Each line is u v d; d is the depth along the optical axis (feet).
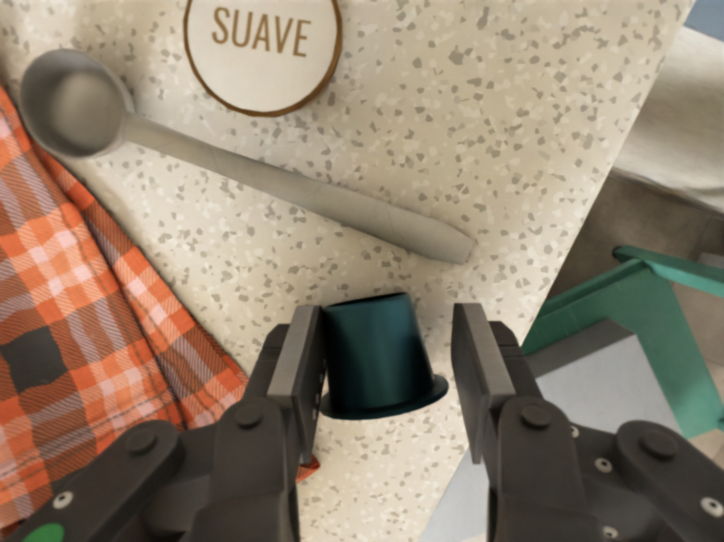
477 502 2.818
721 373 3.311
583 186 0.392
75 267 0.437
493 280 0.418
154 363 0.456
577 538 0.168
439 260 0.405
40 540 0.193
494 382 0.277
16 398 0.453
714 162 2.012
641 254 2.824
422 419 0.457
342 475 0.481
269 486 0.214
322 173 0.410
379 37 0.379
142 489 0.220
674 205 3.074
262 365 0.324
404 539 0.493
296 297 0.439
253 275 0.438
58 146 0.387
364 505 0.487
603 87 0.372
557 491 0.203
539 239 0.406
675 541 0.237
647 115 1.768
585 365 2.550
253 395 0.296
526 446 0.227
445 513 2.857
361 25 0.378
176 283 0.448
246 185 0.419
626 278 2.742
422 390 0.345
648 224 3.119
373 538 0.496
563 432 0.234
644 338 2.814
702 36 1.106
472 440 0.303
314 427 0.332
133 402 0.453
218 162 0.371
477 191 0.401
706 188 2.502
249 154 0.412
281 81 0.306
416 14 0.373
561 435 0.232
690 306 3.220
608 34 0.363
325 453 0.477
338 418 0.336
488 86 0.380
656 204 3.083
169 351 0.458
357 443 0.470
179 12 0.389
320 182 0.381
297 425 0.291
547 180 0.393
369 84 0.389
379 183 0.407
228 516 0.184
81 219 0.427
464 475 2.782
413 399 0.336
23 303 0.450
